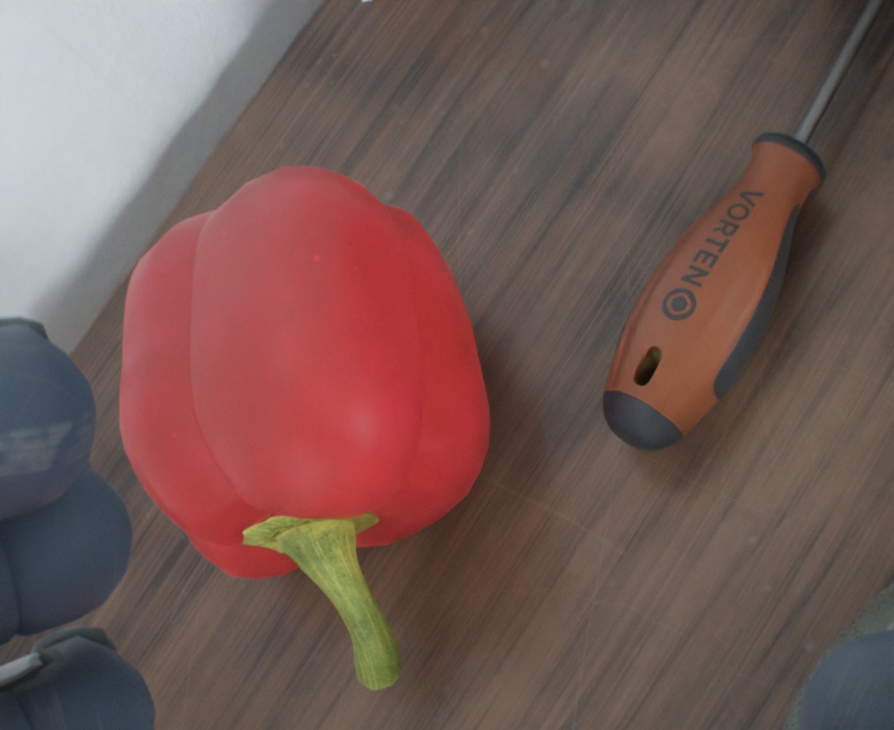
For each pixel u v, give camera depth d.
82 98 0.393
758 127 0.350
